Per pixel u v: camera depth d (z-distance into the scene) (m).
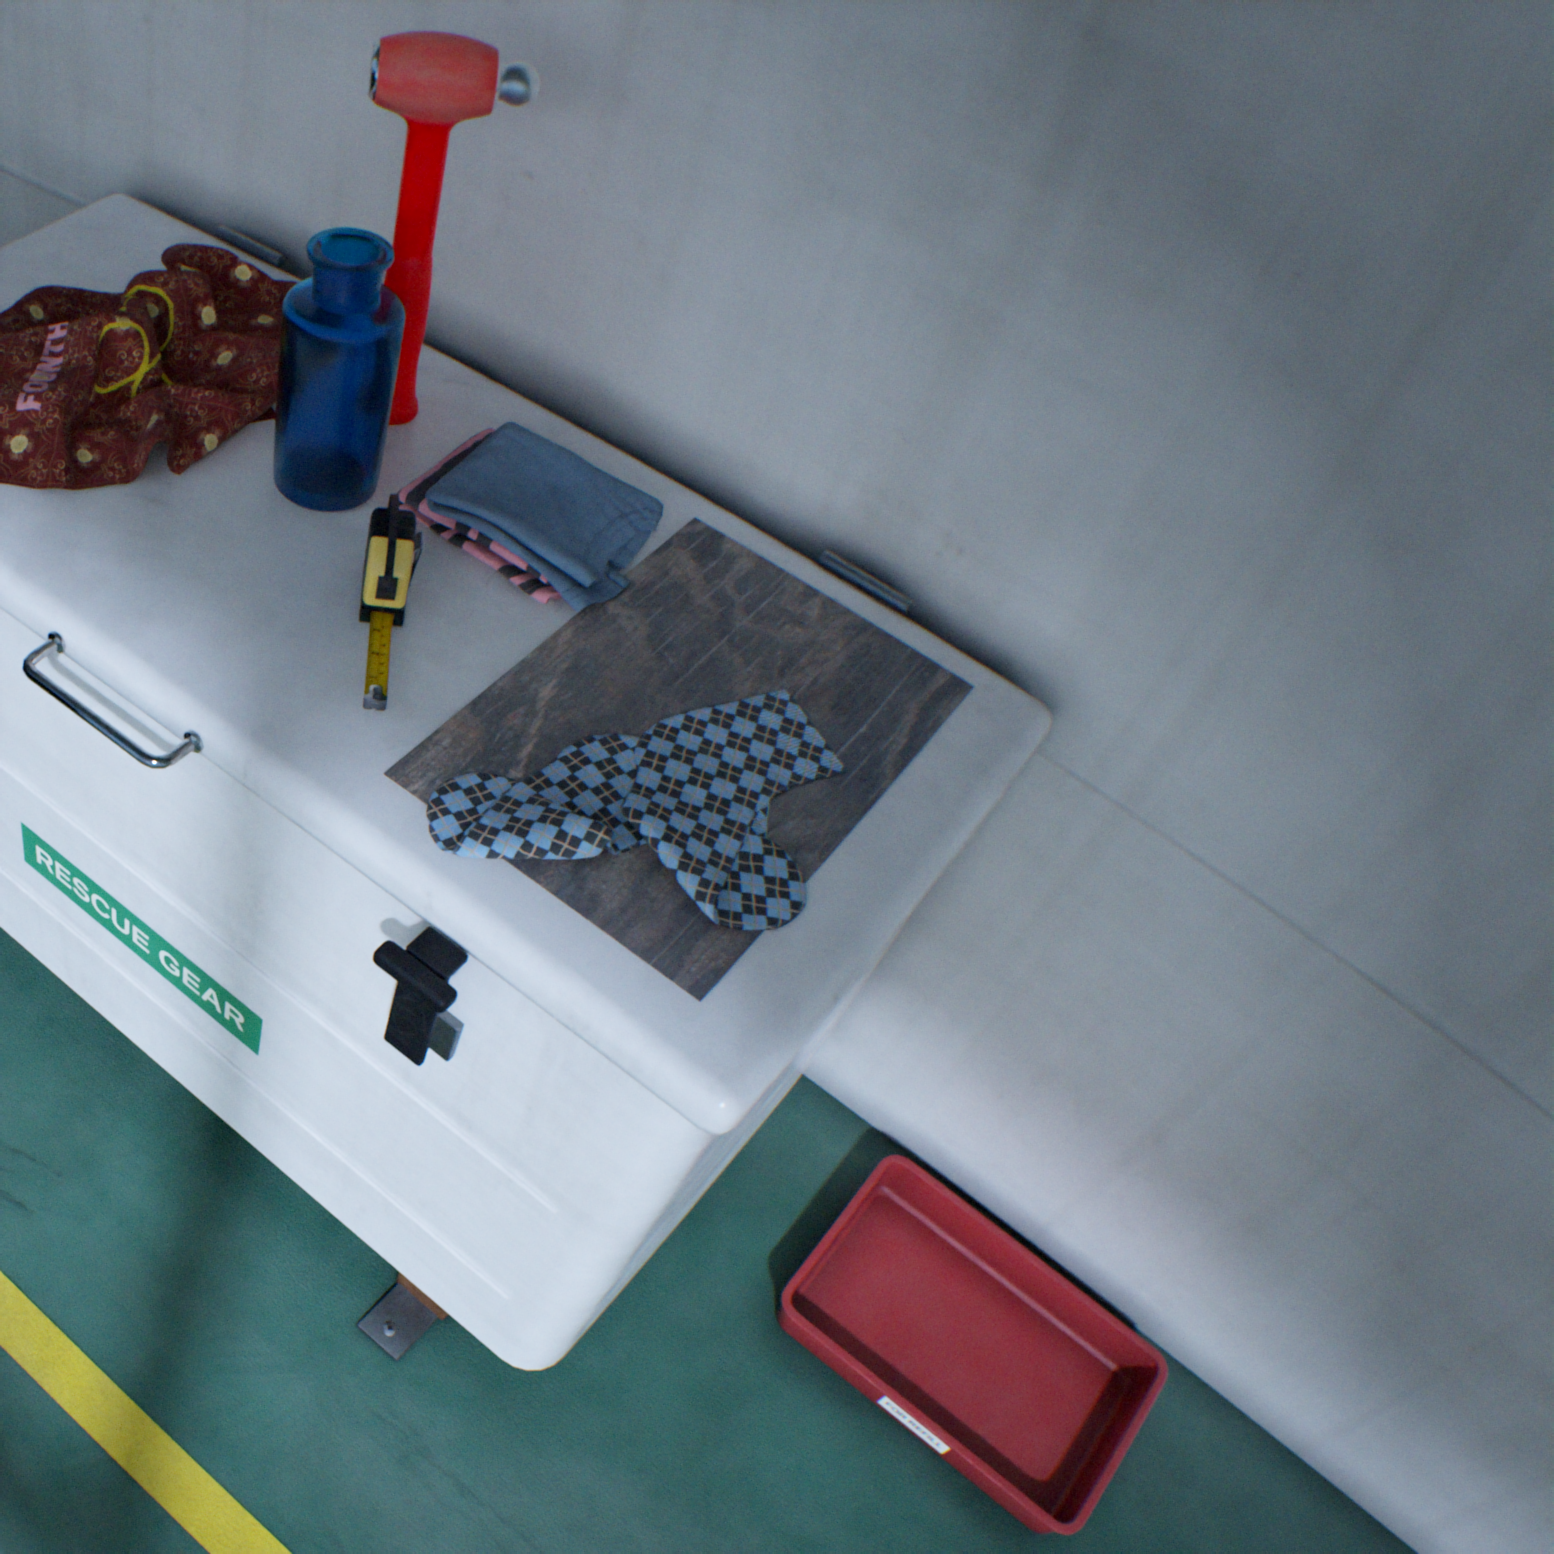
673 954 0.930
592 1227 1.079
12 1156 1.526
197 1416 1.371
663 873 0.967
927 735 1.039
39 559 1.143
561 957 0.931
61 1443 1.357
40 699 1.224
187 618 1.105
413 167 1.060
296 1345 1.410
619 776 1.011
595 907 0.951
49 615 1.117
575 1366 1.393
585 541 1.131
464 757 1.024
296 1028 1.237
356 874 1.035
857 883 0.964
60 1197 1.500
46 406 1.192
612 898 0.955
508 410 1.256
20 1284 1.447
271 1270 1.454
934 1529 1.289
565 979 0.925
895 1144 1.521
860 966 0.935
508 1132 1.087
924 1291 1.423
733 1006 0.909
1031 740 1.045
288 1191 1.502
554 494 1.157
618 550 1.141
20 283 1.371
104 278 1.375
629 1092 0.948
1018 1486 1.305
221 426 1.203
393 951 0.965
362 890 1.041
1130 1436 1.281
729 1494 1.317
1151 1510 1.286
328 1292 1.440
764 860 0.968
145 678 1.075
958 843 0.994
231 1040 1.343
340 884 1.058
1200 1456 1.313
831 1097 1.555
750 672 1.073
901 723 1.045
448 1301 1.332
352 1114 1.254
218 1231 1.478
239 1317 1.426
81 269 1.385
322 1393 1.382
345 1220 1.393
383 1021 1.126
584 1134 1.014
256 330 1.307
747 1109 0.883
